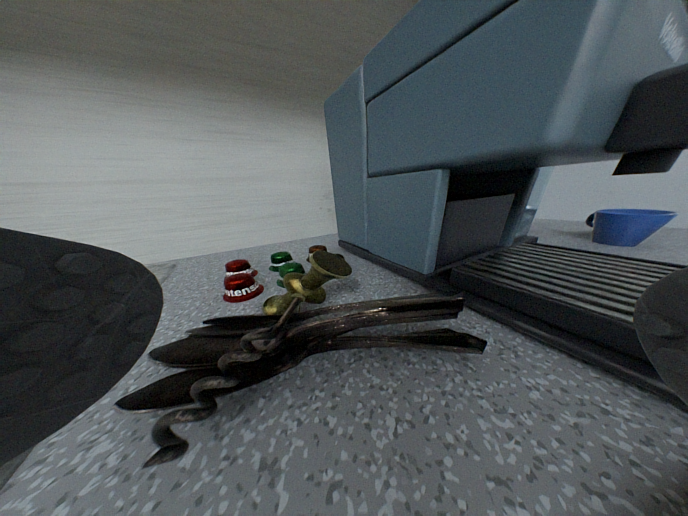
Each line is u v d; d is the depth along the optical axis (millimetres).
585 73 71
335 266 115
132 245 292
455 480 62
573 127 79
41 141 220
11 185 222
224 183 315
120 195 265
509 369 97
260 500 60
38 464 72
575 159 121
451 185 258
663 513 54
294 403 87
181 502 61
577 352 96
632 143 94
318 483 63
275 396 91
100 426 83
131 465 70
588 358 93
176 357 99
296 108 320
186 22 234
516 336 117
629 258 155
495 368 98
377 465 66
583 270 138
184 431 79
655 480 60
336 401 87
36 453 75
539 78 79
